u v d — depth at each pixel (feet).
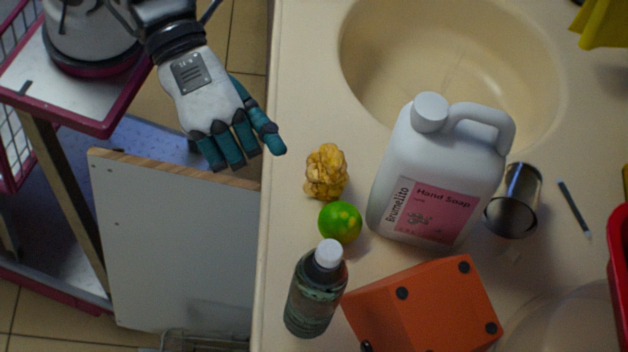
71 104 4.003
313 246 3.654
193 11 2.640
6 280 6.373
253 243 4.396
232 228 4.298
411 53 5.127
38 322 6.209
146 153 6.676
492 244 3.786
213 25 8.292
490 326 3.106
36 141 4.310
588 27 4.161
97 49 3.950
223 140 2.534
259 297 3.463
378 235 3.733
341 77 4.266
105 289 5.710
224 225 4.286
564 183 4.056
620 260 3.024
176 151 6.727
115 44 3.988
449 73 5.096
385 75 5.010
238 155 2.585
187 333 5.691
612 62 4.634
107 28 3.913
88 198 6.355
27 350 6.064
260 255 3.583
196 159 6.708
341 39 4.493
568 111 4.352
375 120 4.129
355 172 3.921
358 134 4.058
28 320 6.206
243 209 4.114
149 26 2.577
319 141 4.001
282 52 4.311
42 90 4.029
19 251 5.855
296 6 4.528
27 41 4.208
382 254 3.677
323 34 4.429
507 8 4.822
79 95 4.042
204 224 4.315
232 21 8.360
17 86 4.023
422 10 4.999
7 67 4.089
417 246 3.706
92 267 5.462
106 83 4.108
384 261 3.657
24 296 6.318
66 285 5.903
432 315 3.071
